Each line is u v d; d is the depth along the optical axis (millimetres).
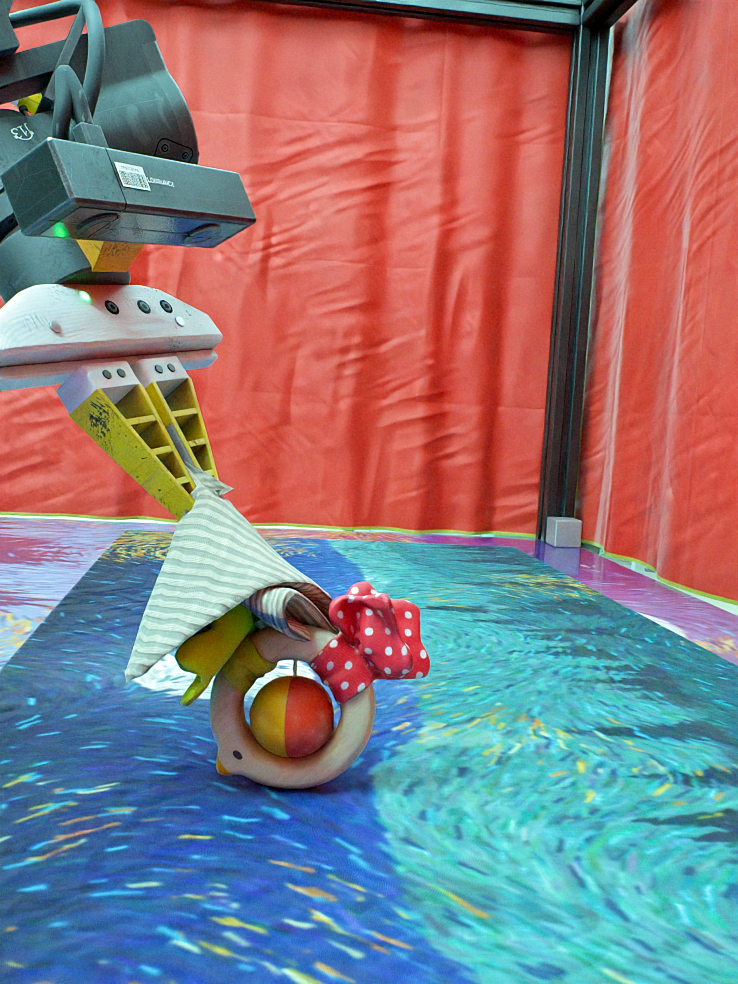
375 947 305
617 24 1297
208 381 1315
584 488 1355
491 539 1335
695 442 1002
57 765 438
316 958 297
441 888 346
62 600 784
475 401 1356
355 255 1311
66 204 358
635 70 1242
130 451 414
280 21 1279
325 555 1100
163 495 421
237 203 452
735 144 956
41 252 416
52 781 420
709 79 1005
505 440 1382
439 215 1319
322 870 354
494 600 891
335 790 429
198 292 1299
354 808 411
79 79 440
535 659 682
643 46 1206
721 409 963
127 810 395
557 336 1314
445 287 1338
